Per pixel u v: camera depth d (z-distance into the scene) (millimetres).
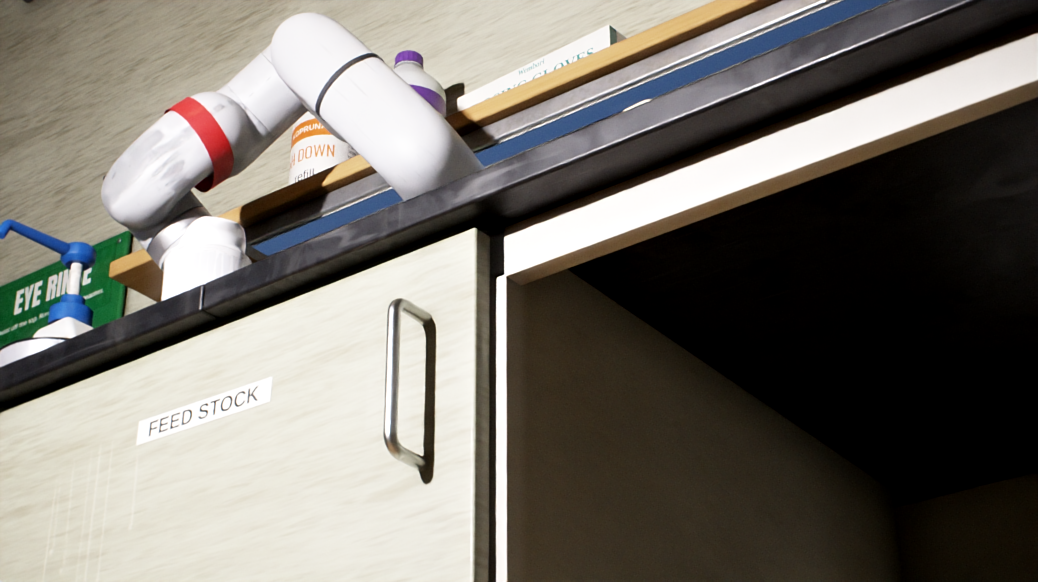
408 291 1320
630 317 1424
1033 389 1549
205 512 1358
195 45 2774
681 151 1232
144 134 1924
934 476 1707
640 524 1344
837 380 1533
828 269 1371
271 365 1378
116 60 2890
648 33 1861
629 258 1356
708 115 1196
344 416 1309
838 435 1627
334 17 2592
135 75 2840
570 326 1347
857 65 1149
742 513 1477
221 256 1539
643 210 1242
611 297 1407
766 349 1483
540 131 1939
